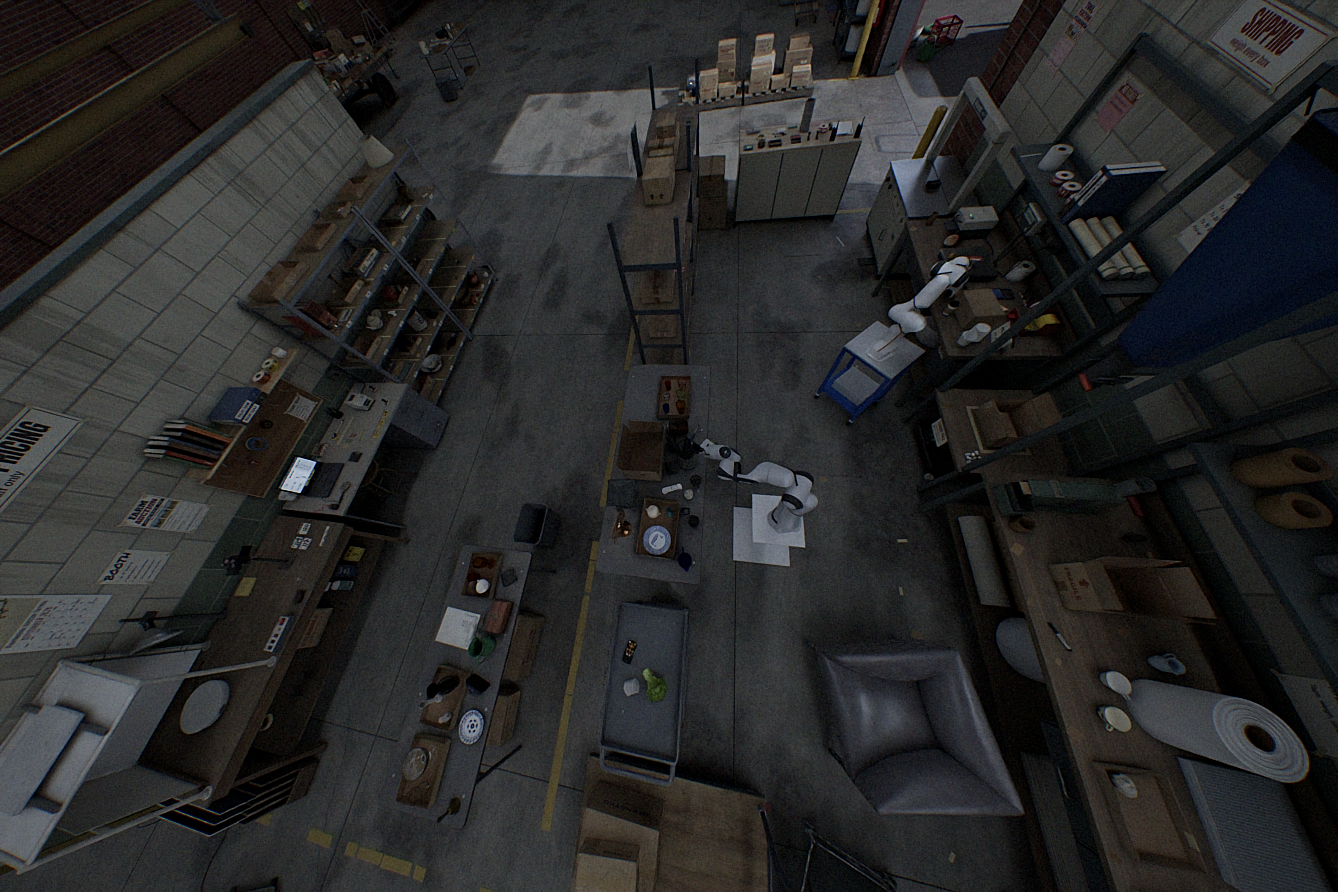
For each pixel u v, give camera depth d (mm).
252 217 2750
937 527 2798
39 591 1938
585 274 4881
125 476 2206
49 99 6381
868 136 5254
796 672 2530
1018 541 1955
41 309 1905
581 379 4057
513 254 5364
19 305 1834
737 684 2554
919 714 1974
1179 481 1822
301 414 3121
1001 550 2423
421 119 8409
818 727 2378
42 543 1940
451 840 2422
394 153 3543
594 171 6068
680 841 2073
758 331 3956
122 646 2227
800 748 2346
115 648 2201
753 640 2658
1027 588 1855
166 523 2383
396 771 2041
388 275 3912
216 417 2523
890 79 5861
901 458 3082
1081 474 2237
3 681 1850
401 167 7390
